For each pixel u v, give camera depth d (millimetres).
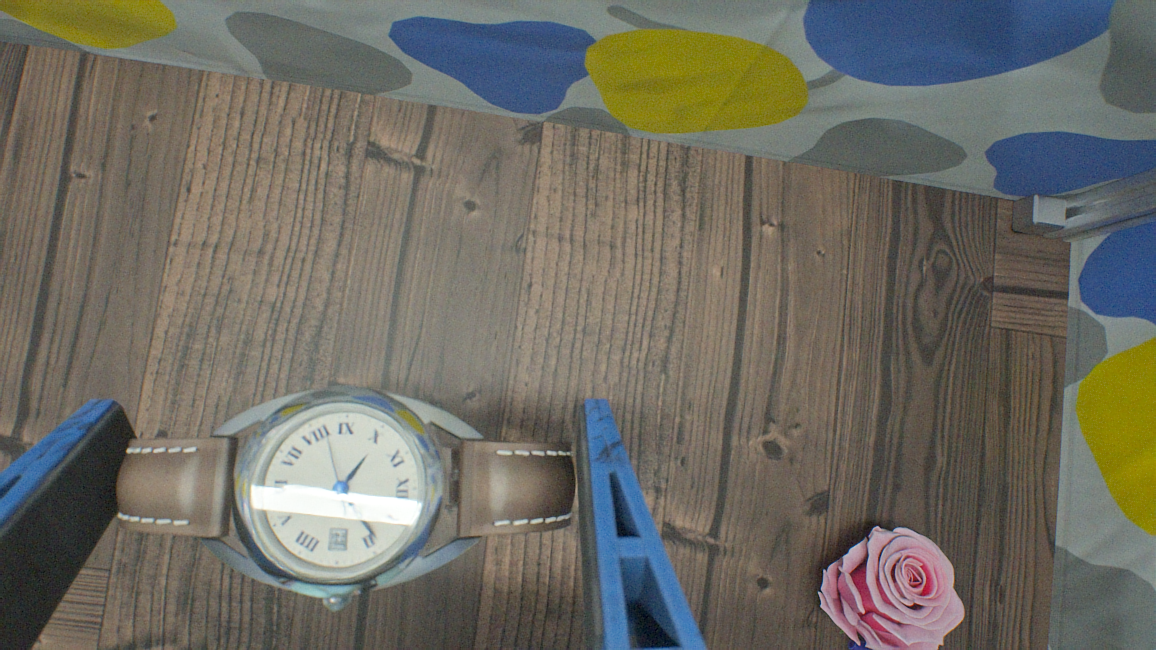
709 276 335
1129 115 250
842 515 332
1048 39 210
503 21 242
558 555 315
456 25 249
